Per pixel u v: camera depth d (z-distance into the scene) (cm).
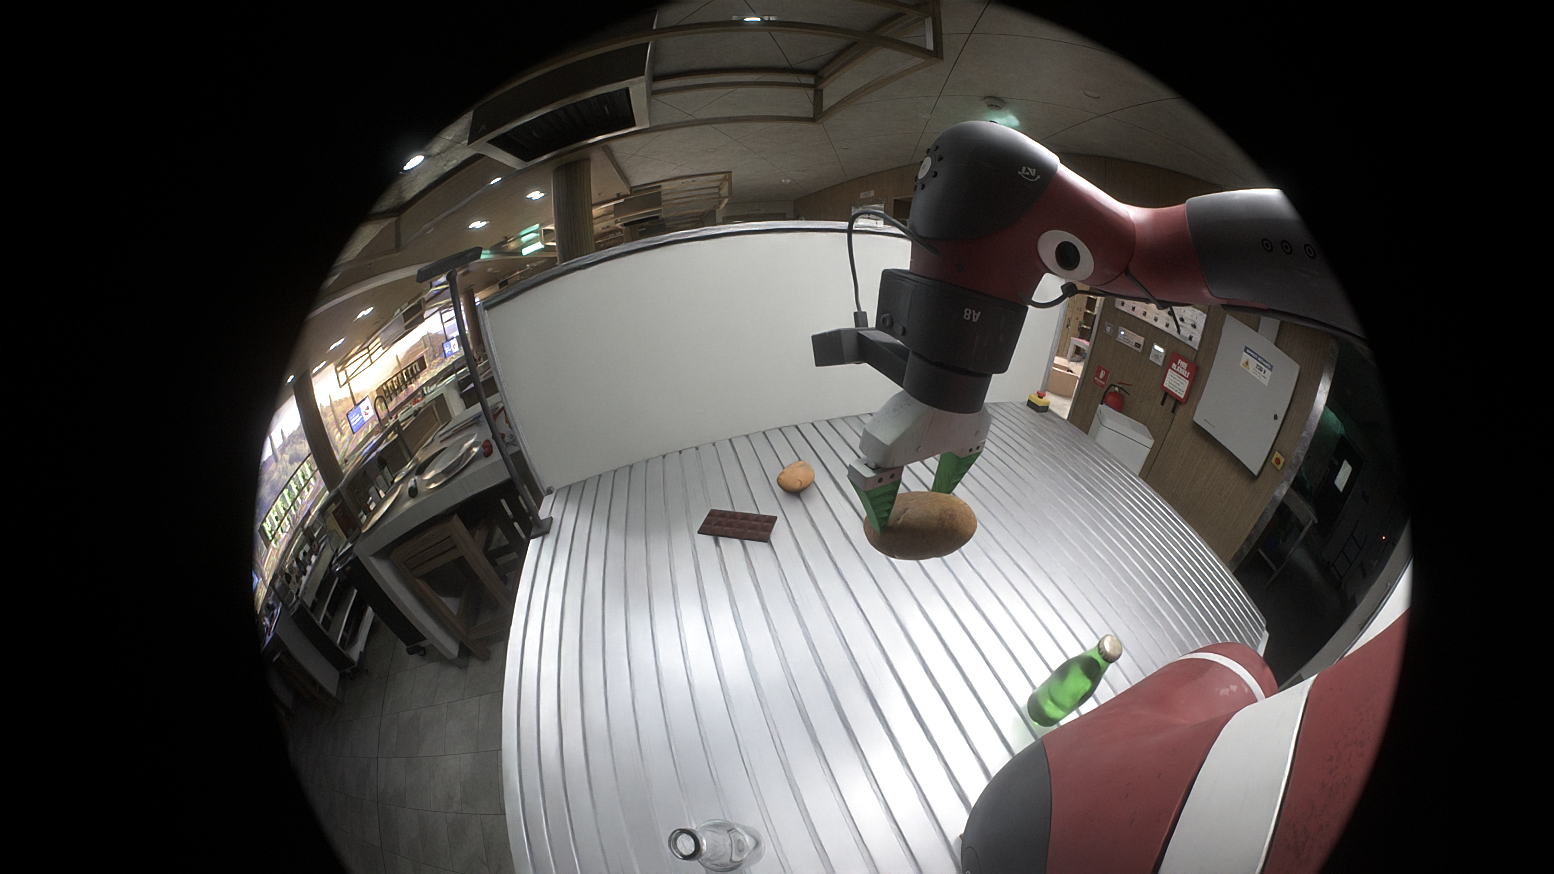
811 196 454.3
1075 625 60.5
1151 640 57.0
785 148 198.5
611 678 52.0
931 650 57.9
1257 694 9.6
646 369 78.5
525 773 37.9
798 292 79.2
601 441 86.0
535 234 232.8
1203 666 13.4
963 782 43.1
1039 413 127.6
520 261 346.1
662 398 86.0
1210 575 69.4
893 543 32.5
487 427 100.0
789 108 109.5
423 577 87.4
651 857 33.9
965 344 18.9
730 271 69.1
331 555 66.3
